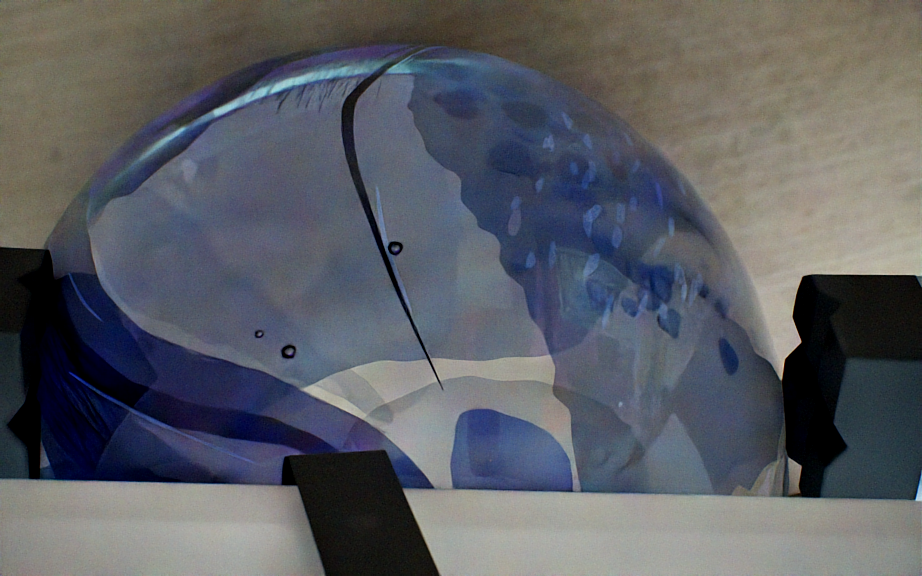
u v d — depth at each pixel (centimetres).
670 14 21.2
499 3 20.5
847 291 16.3
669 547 11.5
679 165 22.5
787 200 23.3
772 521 11.8
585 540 11.5
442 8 20.4
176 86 20.2
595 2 20.8
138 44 19.8
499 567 11.2
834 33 21.9
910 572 11.4
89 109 20.1
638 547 11.4
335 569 10.6
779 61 21.9
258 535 11.3
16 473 15.6
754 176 22.9
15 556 11.0
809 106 22.5
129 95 20.2
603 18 21.0
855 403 15.6
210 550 11.2
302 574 11.0
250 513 11.5
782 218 23.4
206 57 20.1
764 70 22.0
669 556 11.4
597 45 21.2
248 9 19.9
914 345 15.6
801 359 17.2
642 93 21.8
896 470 15.9
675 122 22.1
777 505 12.0
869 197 23.6
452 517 11.6
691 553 11.4
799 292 17.0
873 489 16.0
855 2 21.7
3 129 20.0
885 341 15.6
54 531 11.2
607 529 11.6
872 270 24.4
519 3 20.6
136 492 11.7
